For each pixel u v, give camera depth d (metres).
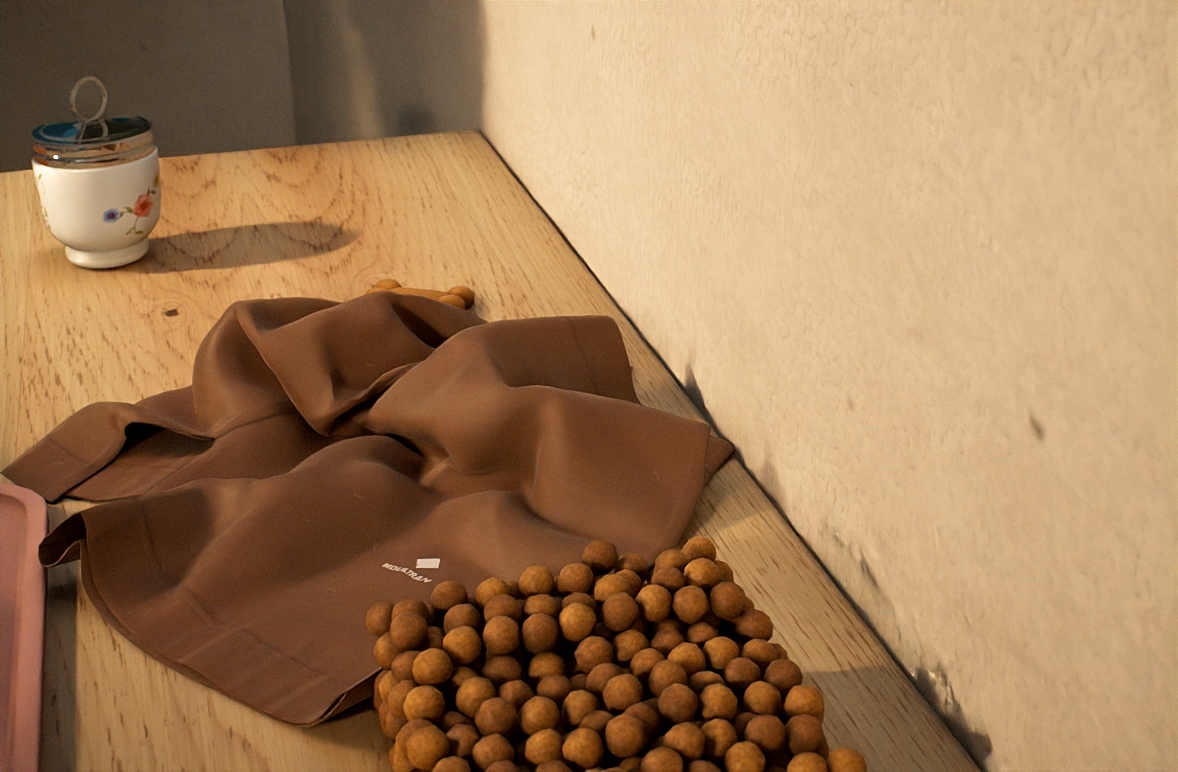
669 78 0.727
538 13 0.943
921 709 0.529
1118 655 0.426
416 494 0.641
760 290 0.648
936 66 0.484
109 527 0.589
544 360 0.699
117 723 0.524
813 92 0.574
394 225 0.951
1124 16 0.390
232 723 0.523
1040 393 0.448
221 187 1.014
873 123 0.530
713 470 0.674
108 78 2.355
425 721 0.457
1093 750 0.444
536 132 0.982
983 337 0.476
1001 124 0.452
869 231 0.543
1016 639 0.478
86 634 0.569
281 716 0.522
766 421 0.659
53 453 0.671
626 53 0.785
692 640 0.494
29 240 0.928
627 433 0.645
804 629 0.571
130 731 0.520
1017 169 0.446
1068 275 0.428
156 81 2.377
